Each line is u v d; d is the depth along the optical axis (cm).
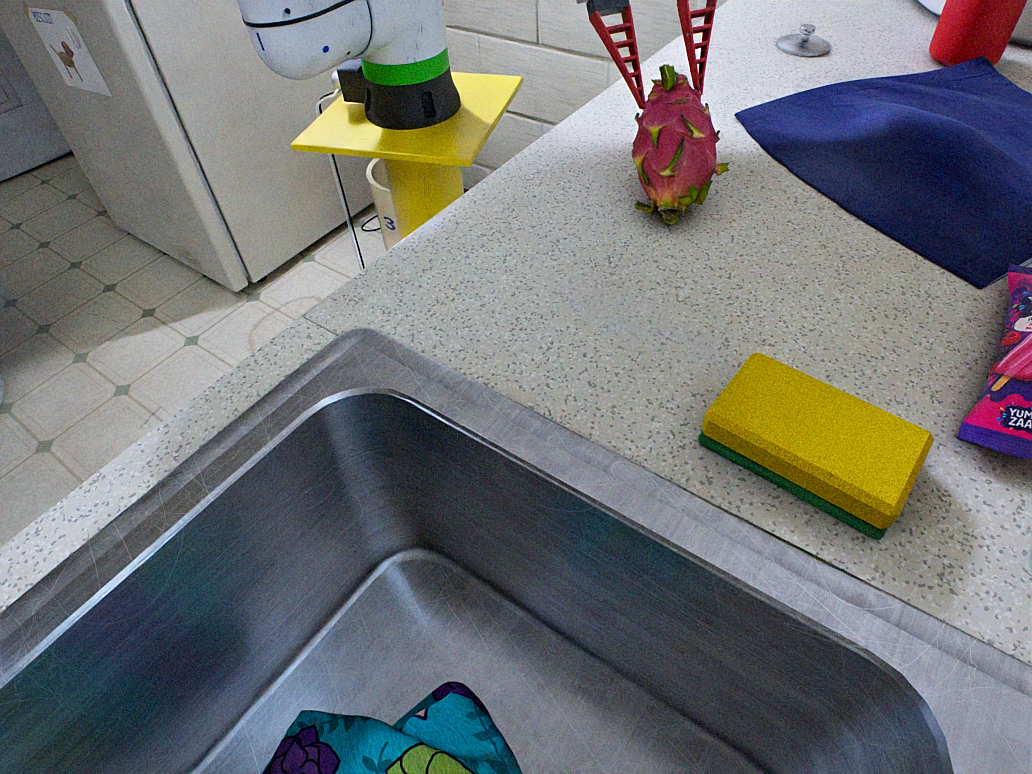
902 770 30.6
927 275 50.0
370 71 94.7
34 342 187.1
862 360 44.2
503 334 47.7
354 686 50.3
